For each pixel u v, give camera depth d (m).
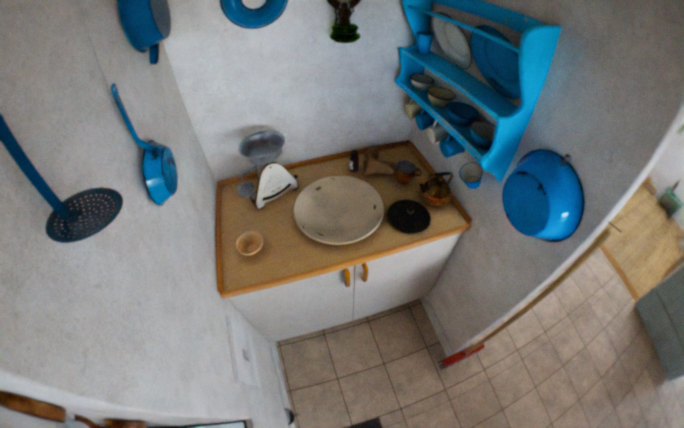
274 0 0.722
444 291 1.443
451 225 1.073
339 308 1.355
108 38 0.395
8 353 0.120
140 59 0.563
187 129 0.943
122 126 0.469
